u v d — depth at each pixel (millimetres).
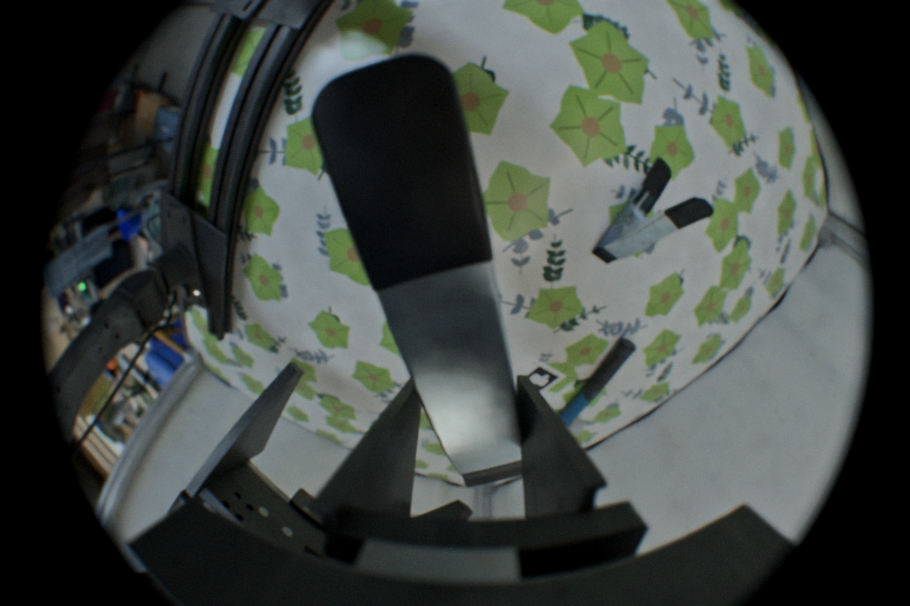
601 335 382
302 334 416
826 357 157
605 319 363
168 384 398
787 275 266
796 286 258
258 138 219
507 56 181
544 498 54
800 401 188
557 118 216
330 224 299
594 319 364
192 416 443
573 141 229
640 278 318
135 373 1242
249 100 168
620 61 163
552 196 268
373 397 508
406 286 60
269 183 264
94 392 2416
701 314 345
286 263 334
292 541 75
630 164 233
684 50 127
